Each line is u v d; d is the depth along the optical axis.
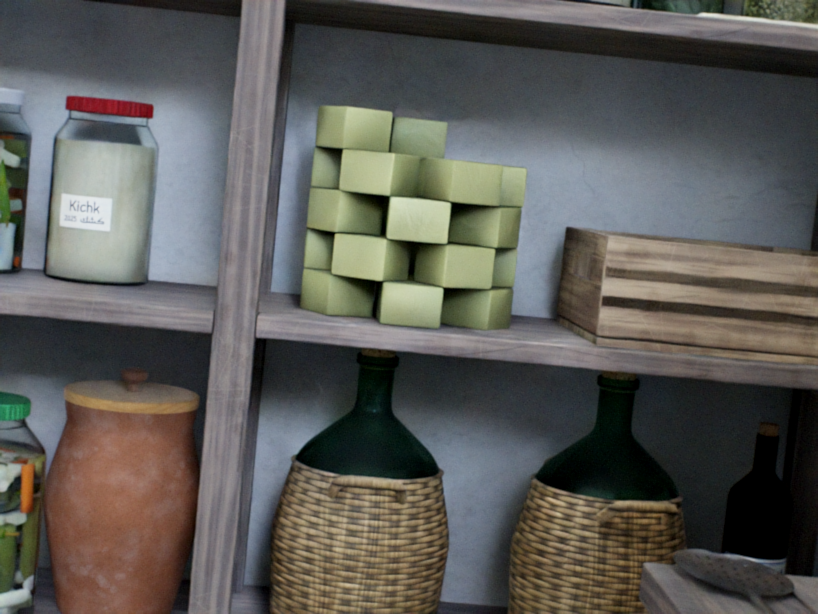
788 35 1.563
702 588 1.260
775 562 1.788
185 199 1.879
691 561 1.303
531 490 1.747
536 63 1.883
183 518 1.687
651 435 1.935
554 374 1.922
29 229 1.873
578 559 1.669
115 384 1.757
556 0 1.551
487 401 1.921
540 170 1.896
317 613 1.664
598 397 1.927
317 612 1.664
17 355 1.887
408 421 1.918
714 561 1.320
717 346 1.619
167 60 1.861
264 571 1.928
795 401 1.900
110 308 1.556
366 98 1.877
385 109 1.880
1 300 1.550
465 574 1.941
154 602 1.695
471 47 1.878
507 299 1.681
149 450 1.660
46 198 1.870
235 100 1.544
